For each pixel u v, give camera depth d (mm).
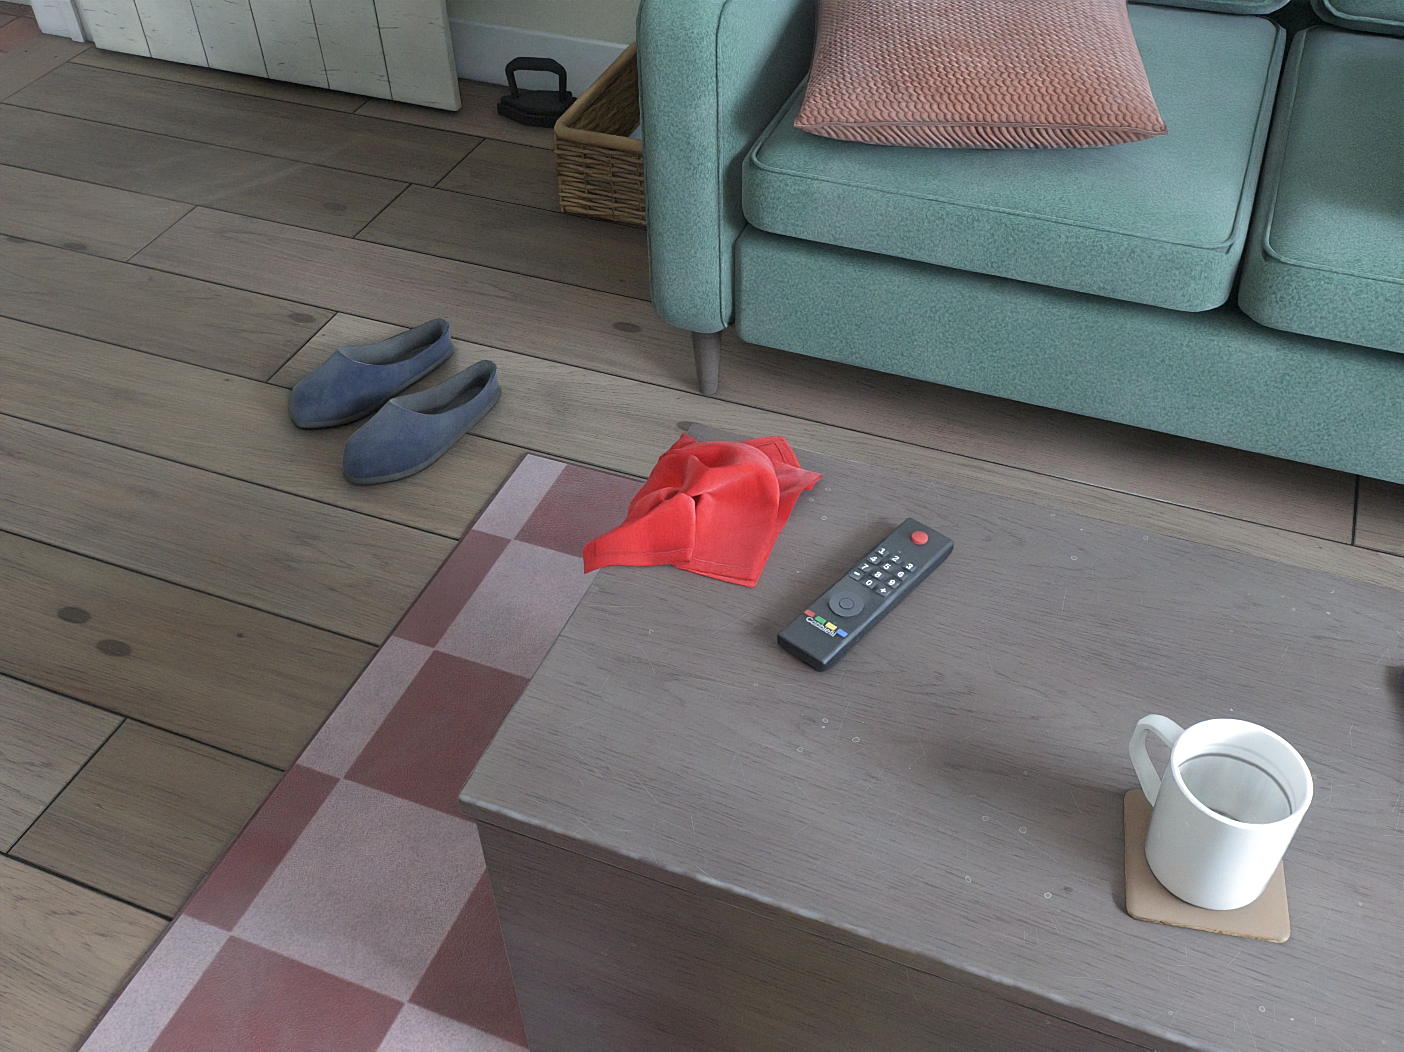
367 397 1914
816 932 865
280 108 2632
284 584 1690
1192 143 1577
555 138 2229
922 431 1883
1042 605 1046
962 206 1527
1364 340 1444
